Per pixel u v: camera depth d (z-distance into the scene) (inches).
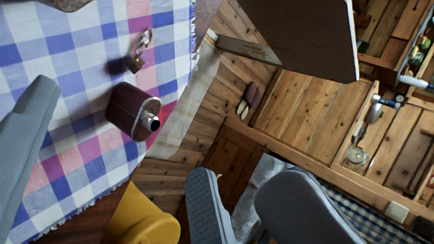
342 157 77.29
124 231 40.69
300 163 63.42
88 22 8.23
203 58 31.05
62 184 9.83
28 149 4.00
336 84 76.78
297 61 25.99
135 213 43.19
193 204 7.59
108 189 11.66
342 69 23.38
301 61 25.54
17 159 3.77
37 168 8.87
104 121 10.13
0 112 7.42
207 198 7.41
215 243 6.50
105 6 8.43
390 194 56.61
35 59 7.54
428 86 73.09
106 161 10.97
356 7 87.38
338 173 59.27
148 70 10.75
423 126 77.82
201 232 6.94
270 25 20.58
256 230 72.37
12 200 3.45
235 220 66.45
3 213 3.26
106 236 40.93
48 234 10.29
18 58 7.23
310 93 79.74
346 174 61.40
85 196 10.87
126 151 11.50
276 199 4.01
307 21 17.73
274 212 3.99
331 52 20.91
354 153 74.77
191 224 7.31
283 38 21.99
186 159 69.25
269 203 4.03
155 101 9.19
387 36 87.83
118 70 9.71
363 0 81.97
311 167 62.05
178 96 12.58
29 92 4.84
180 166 68.44
